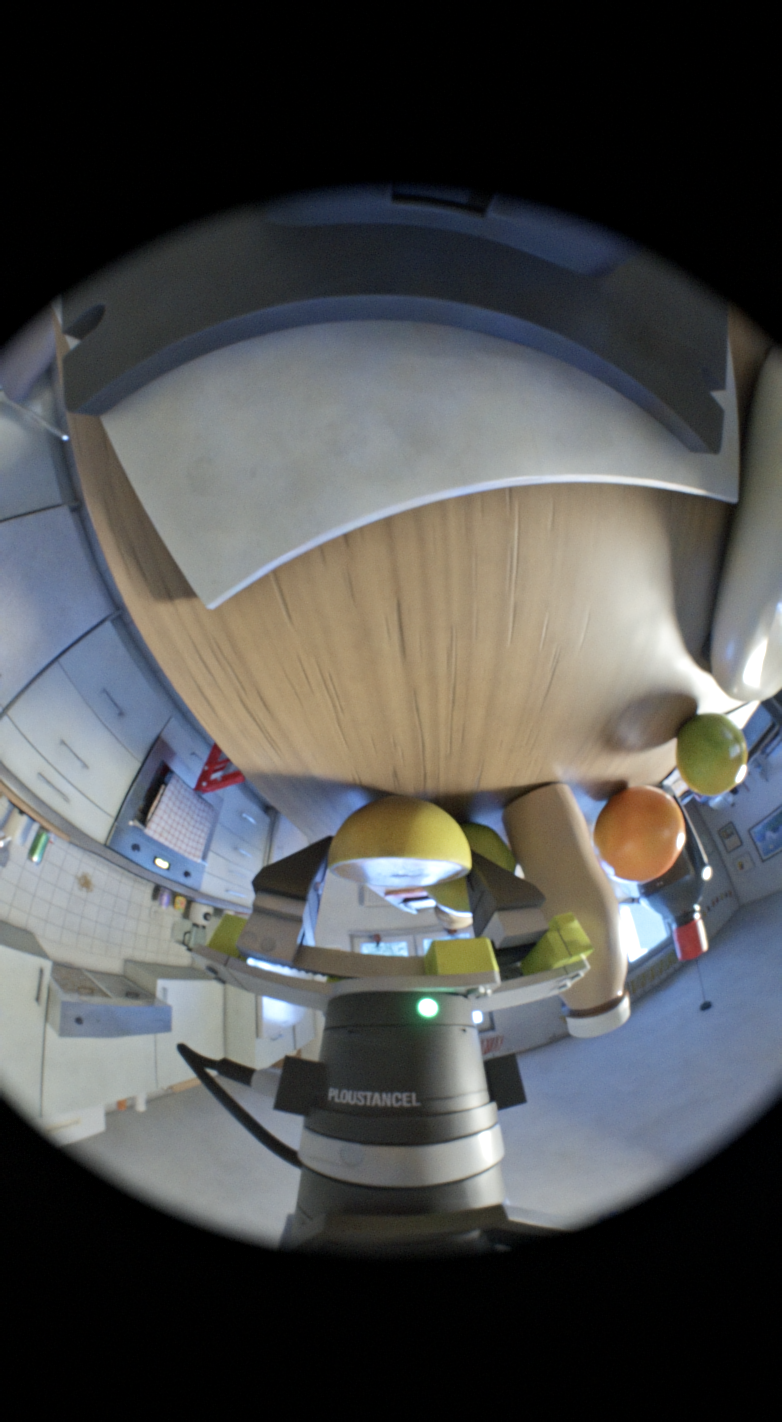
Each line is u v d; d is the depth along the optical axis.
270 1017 0.854
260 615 0.069
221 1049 0.519
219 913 1.314
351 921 2.093
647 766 0.174
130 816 0.681
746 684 0.059
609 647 0.084
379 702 0.098
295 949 0.067
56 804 0.361
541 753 0.132
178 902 1.068
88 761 0.539
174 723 1.068
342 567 0.063
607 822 0.179
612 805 0.186
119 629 0.744
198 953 0.054
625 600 0.068
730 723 0.087
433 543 0.059
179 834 0.884
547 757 0.136
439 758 0.126
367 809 0.123
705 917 0.966
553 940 0.069
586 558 0.059
